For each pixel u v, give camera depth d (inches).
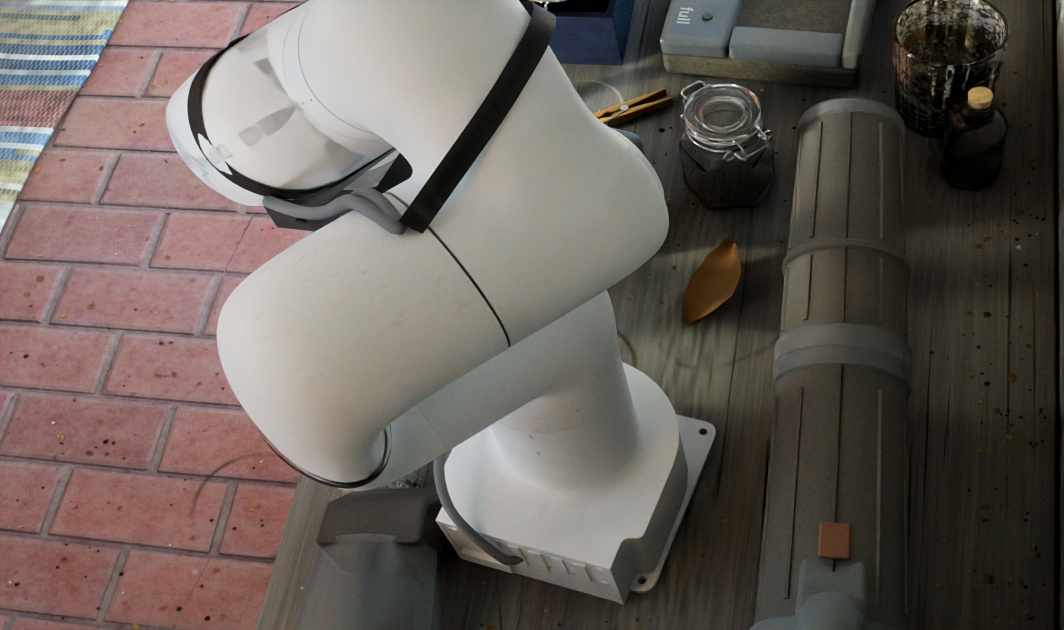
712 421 39.85
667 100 45.73
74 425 78.37
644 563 36.69
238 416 77.40
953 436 38.72
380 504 36.82
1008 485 37.76
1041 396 39.04
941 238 42.18
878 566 32.91
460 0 22.24
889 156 39.67
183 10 94.96
